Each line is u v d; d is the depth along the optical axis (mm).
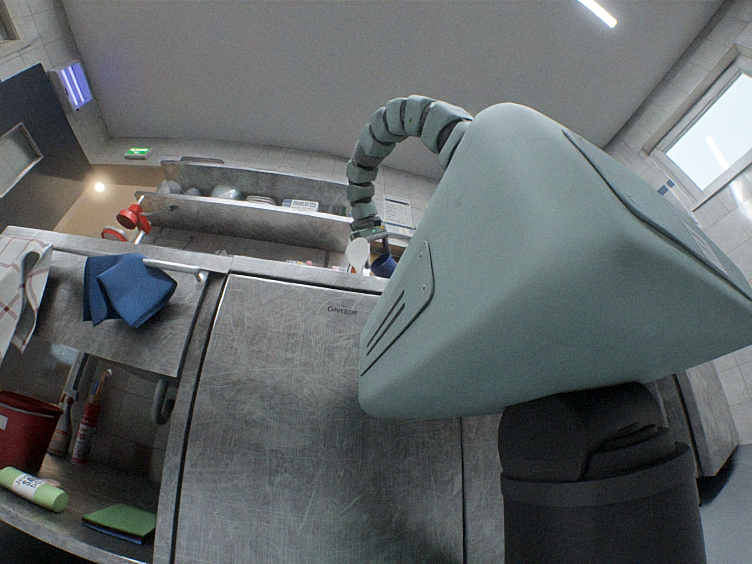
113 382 843
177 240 1291
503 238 66
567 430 131
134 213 821
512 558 125
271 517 314
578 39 1022
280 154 1884
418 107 463
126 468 694
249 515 306
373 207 843
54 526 214
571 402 141
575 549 89
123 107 1423
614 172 61
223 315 469
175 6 928
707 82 738
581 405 139
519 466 161
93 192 2149
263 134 1839
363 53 1333
